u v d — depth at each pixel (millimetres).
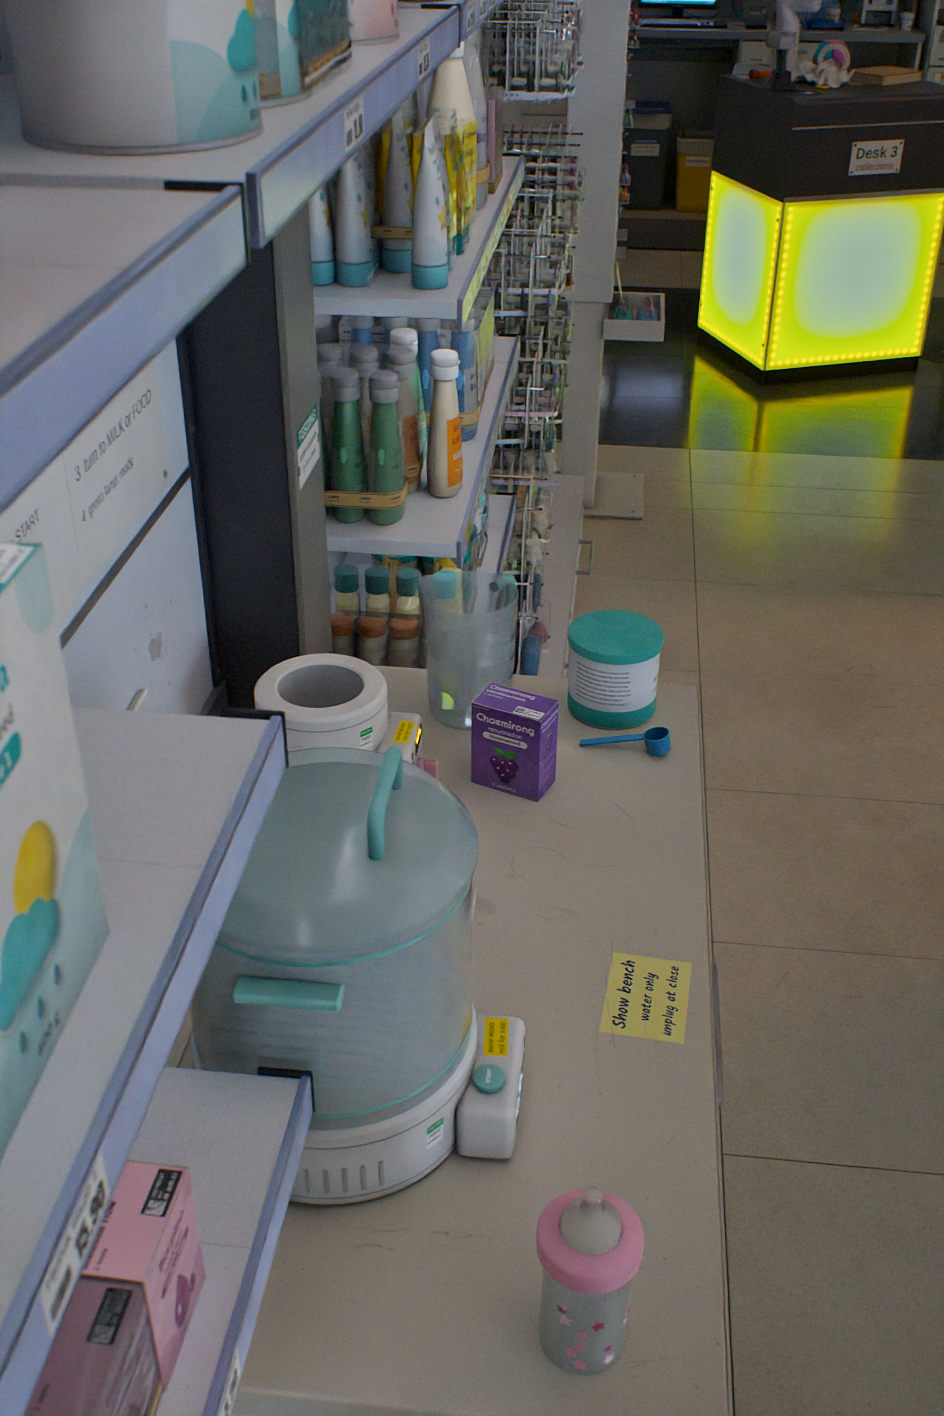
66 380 445
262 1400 902
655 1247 991
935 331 5868
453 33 1277
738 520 4229
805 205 4947
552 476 3810
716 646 3568
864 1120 2250
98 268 518
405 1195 1028
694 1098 1108
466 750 1529
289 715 1349
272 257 1317
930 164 4993
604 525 4193
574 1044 1157
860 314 5231
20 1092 532
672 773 1493
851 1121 2248
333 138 808
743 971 2545
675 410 5040
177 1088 917
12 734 506
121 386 495
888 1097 2291
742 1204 2110
